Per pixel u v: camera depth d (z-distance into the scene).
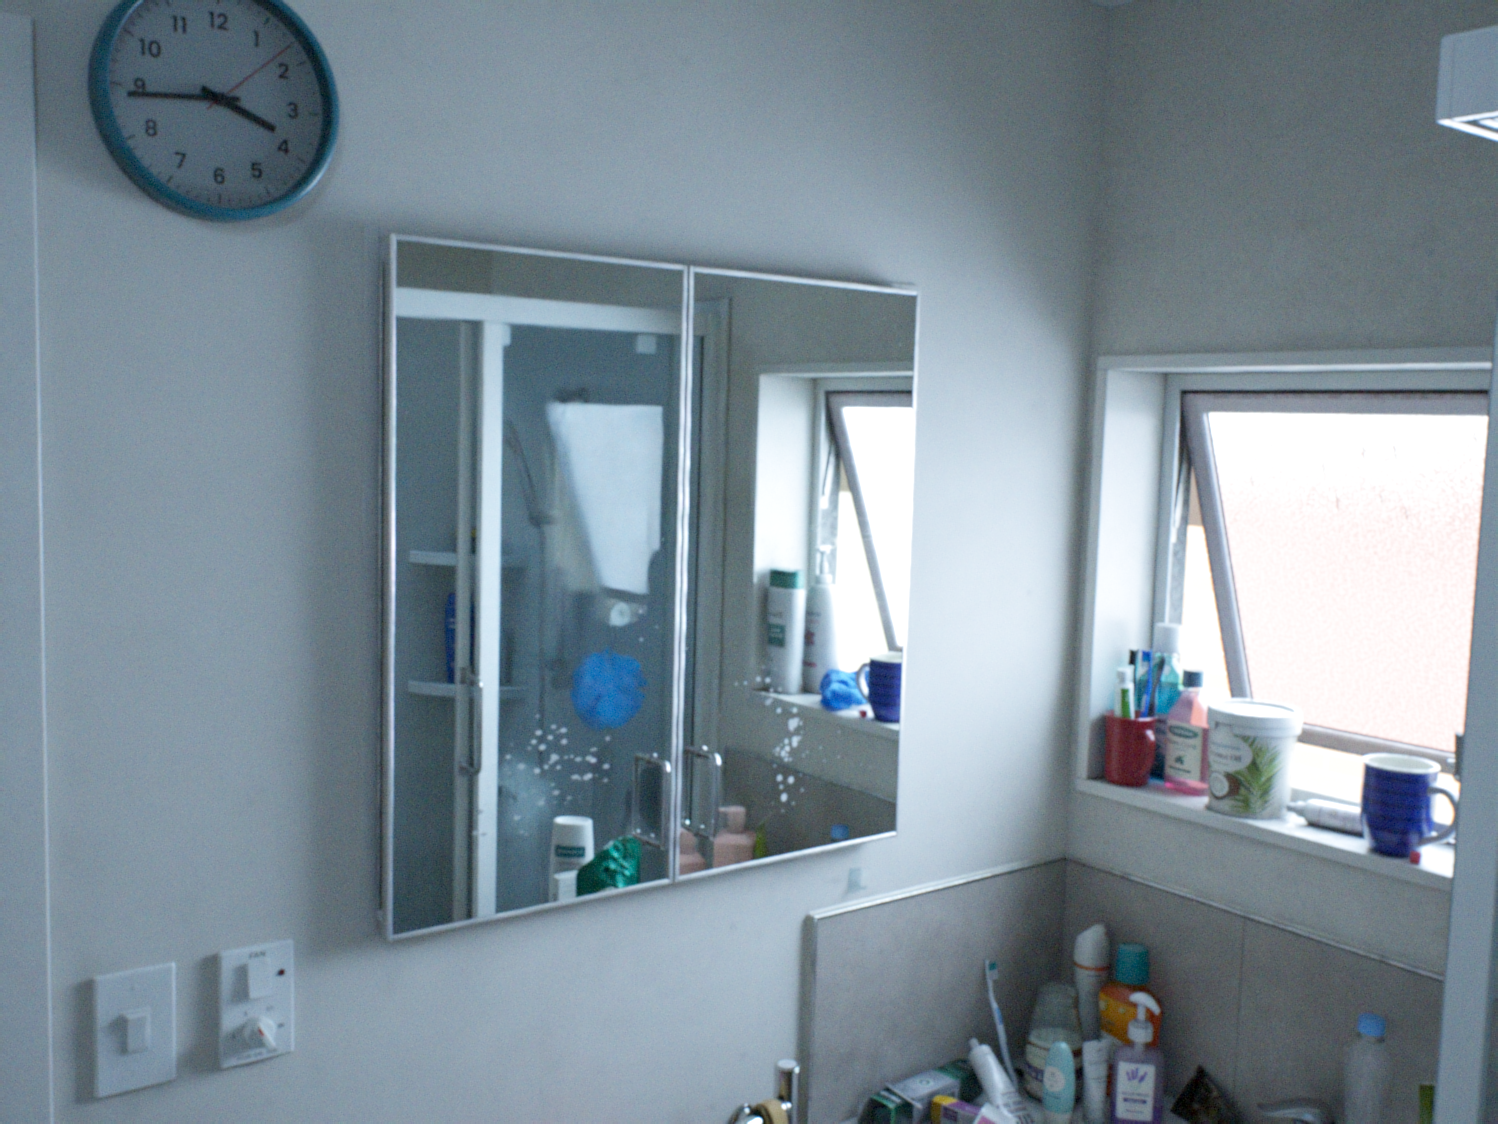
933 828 2.011
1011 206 1.990
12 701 1.268
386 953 1.522
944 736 2.007
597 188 1.591
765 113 1.721
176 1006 1.392
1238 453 2.138
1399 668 2.067
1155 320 2.028
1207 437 2.158
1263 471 2.117
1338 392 1.967
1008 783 2.098
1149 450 2.158
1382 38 1.753
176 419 1.342
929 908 2.007
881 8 1.815
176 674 1.363
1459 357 1.681
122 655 1.332
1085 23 2.047
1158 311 2.024
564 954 1.658
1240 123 1.911
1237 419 2.117
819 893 1.891
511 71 1.515
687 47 1.645
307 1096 1.483
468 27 1.481
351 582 1.460
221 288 1.355
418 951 1.544
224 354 1.363
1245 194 1.909
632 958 1.717
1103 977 2.085
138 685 1.343
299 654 1.434
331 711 1.460
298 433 1.413
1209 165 1.950
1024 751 2.113
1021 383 2.036
